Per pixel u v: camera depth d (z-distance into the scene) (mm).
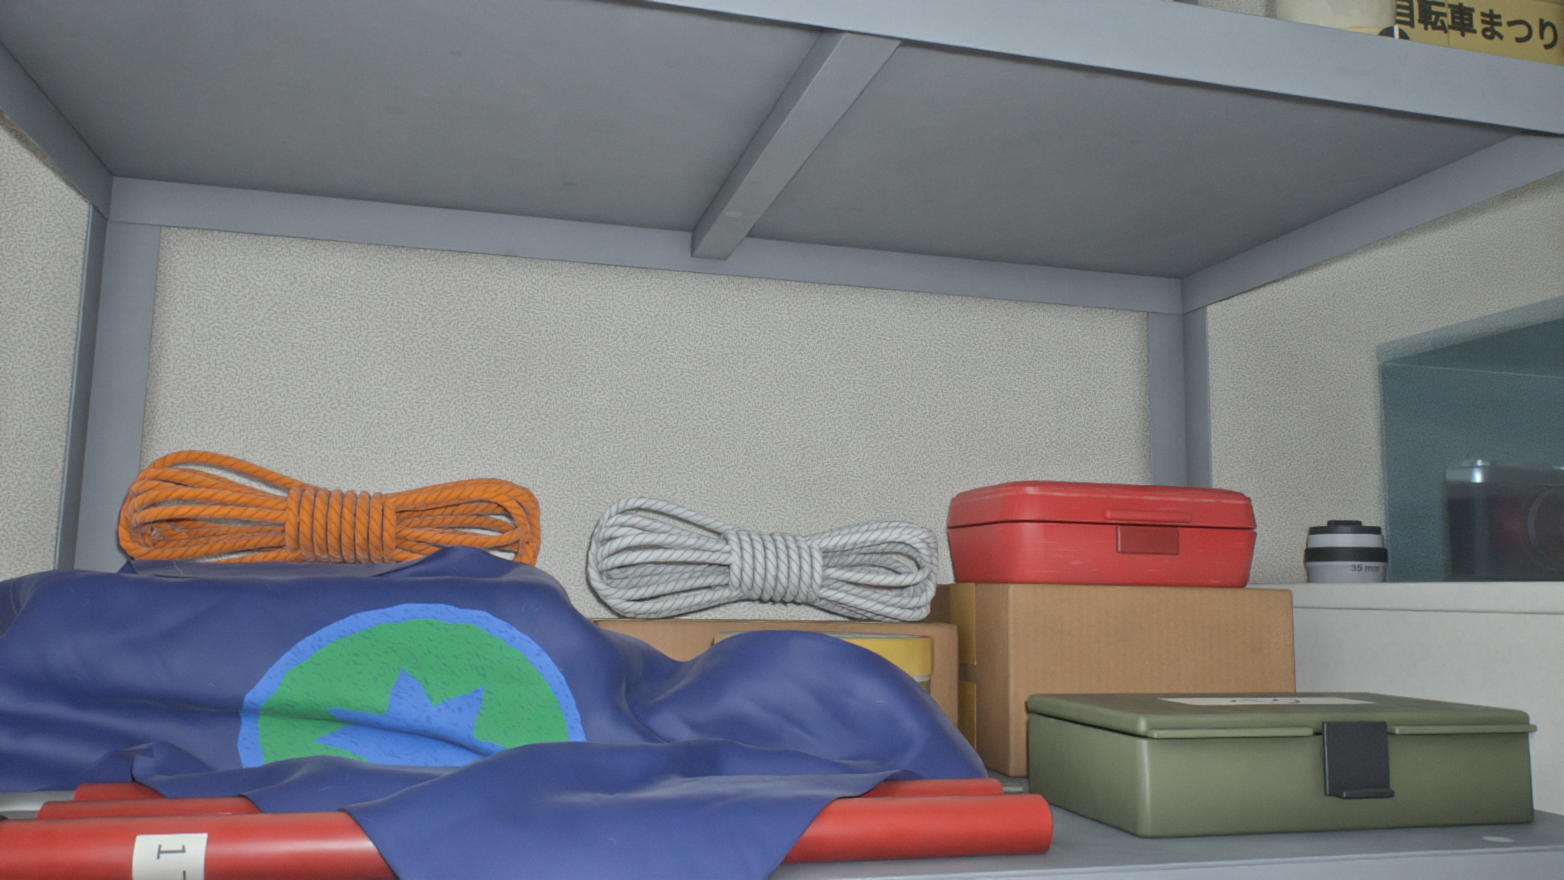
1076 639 822
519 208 931
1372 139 763
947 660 866
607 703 662
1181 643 842
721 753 626
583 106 732
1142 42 598
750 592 869
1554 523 840
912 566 1016
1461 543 872
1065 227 955
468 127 769
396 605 664
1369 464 1152
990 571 876
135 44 659
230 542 781
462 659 660
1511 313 1220
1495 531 859
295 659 632
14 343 858
